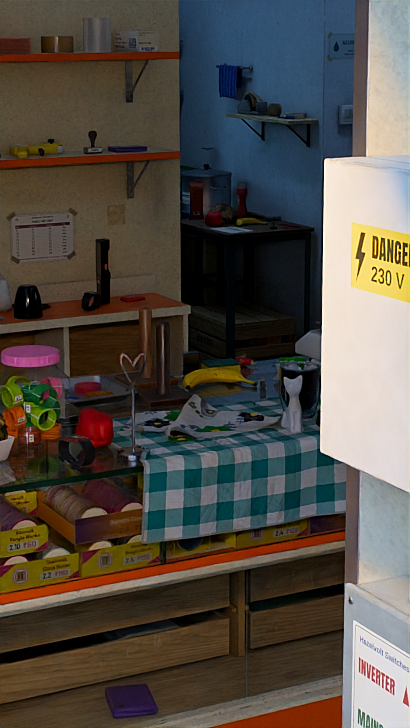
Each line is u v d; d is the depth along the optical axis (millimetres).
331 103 7307
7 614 2866
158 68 4829
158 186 4911
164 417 3200
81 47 4695
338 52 7266
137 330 4967
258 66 7788
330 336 1222
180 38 8515
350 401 1206
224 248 8323
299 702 3229
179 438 3029
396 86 1239
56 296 4806
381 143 1267
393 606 1224
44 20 4623
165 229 4954
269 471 3006
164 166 4907
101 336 4911
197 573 2995
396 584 1269
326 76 7264
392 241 1130
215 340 7532
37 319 4543
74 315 4600
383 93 1256
